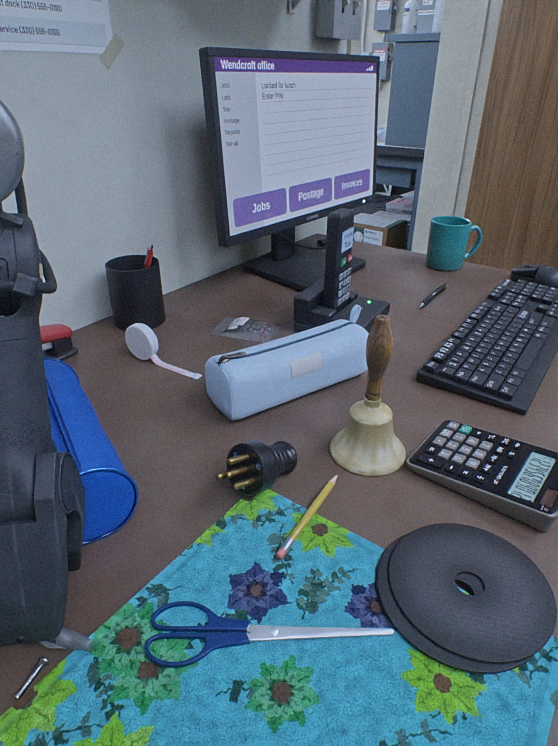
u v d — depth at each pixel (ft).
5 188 0.942
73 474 1.208
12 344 1.034
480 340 2.487
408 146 7.948
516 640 1.198
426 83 7.446
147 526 1.540
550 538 1.512
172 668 1.160
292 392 2.061
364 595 1.326
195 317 2.852
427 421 2.017
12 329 1.033
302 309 2.600
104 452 1.486
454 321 2.835
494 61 6.403
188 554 1.435
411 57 7.425
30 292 1.003
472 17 6.488
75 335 2.646
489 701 1.105
